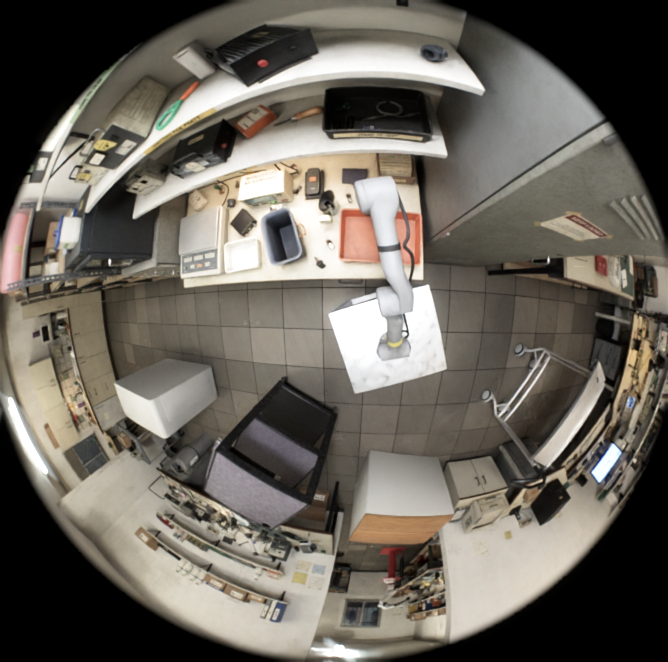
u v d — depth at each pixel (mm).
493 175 261
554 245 406
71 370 1668
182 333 2015
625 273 380
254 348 1882
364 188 311
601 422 753
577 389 1378
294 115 400
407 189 744
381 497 1315
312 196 790
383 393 1768
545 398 1498
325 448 1278
